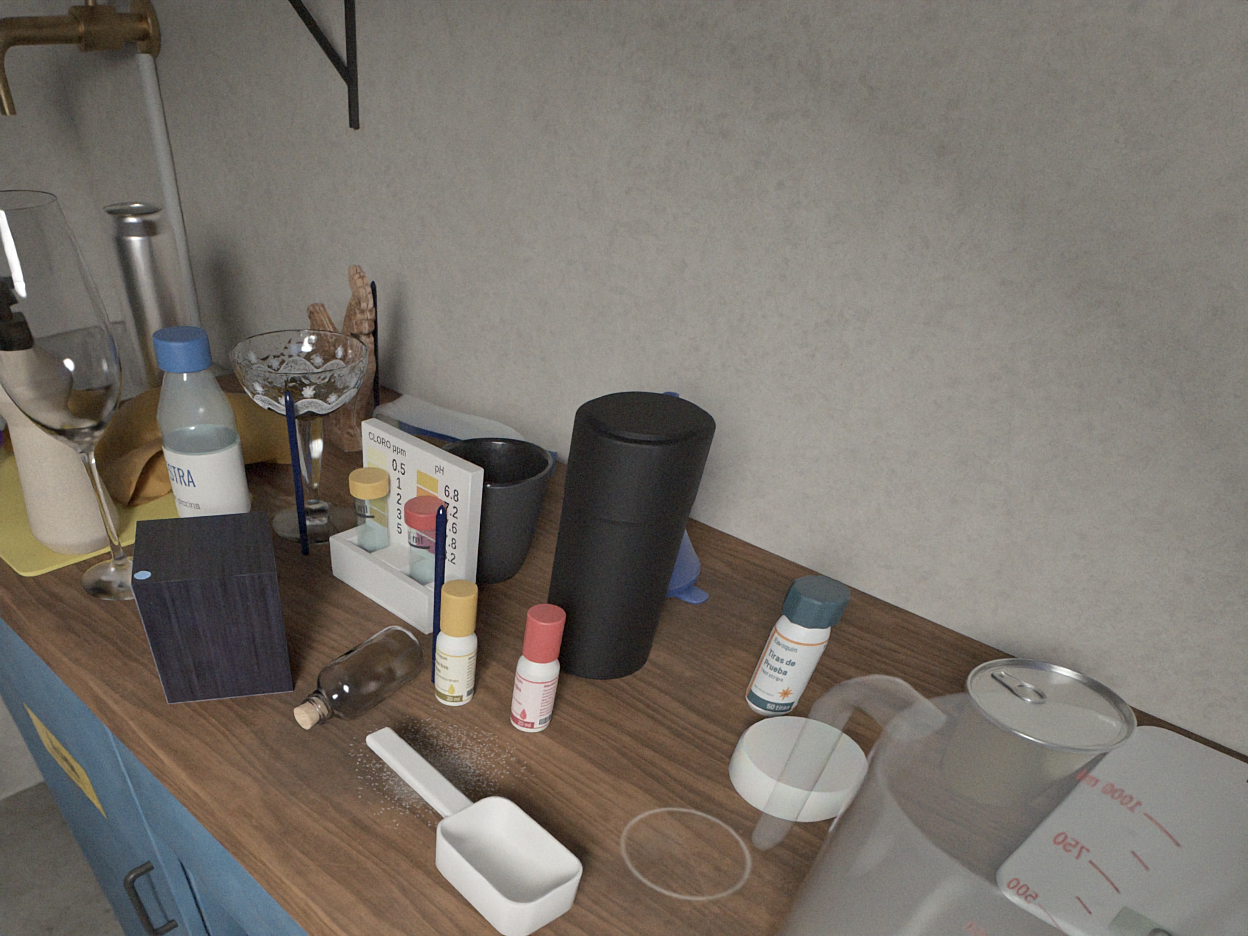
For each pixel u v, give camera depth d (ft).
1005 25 1.353
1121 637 1.674
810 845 1.435
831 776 1.438
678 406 1.444
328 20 2.326
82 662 1.781
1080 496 1.604
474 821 1.379
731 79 1.677
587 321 2.207
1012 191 1.450
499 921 1.260
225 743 1.604
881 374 1.751
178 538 1.575
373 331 2.498
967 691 1.424
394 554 1.900
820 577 1.503
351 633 1.867
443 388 2.737
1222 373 1.374
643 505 1.438
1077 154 1.368
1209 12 1.195
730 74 1.673
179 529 1.599
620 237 2.020
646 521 1.464
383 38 2.225
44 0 3.278
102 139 3.479
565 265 2.170
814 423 1.905
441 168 2.300
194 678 1.647
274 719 1.656
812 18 1.531
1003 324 1.555
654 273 2.003
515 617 1.918
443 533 1.465
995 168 1.451
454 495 1.705
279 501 2.310
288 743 1.606
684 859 1.410
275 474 2.429
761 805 1.477
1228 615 1.531
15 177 3.586
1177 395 1.428
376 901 1.341
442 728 1.642
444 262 2.463
